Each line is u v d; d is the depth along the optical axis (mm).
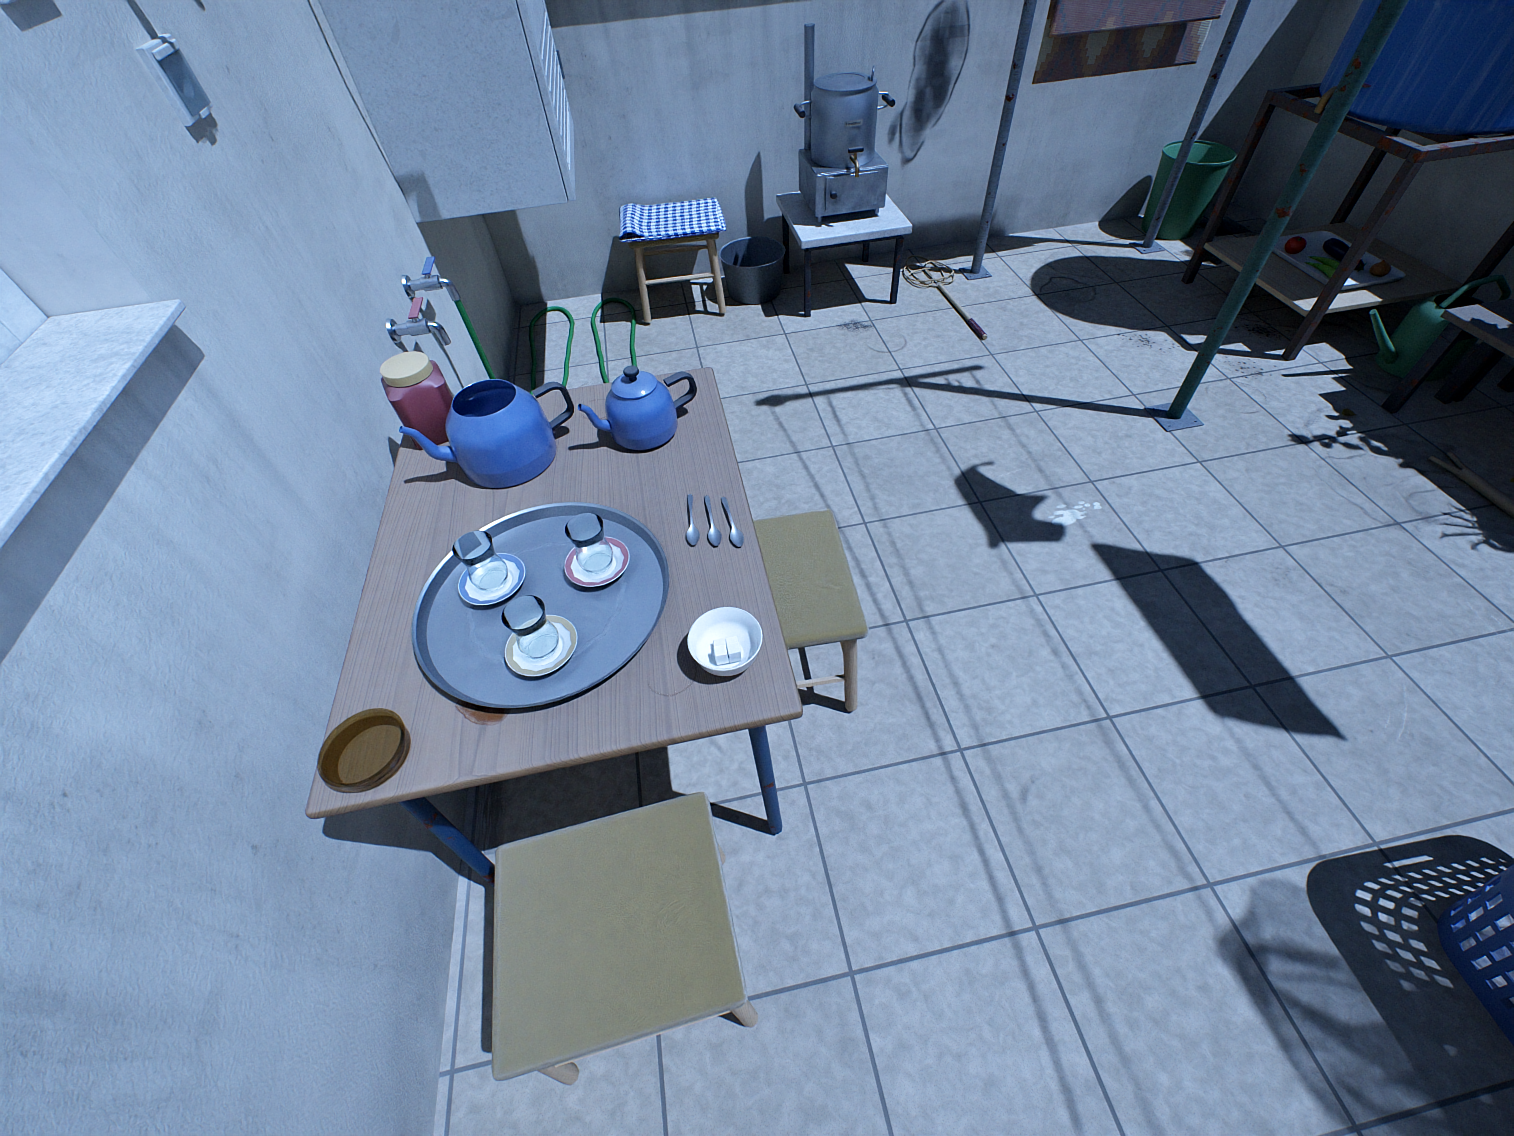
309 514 963
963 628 1529
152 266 747
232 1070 657
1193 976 1068
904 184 2588
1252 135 2113
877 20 2173
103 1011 543
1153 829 1219
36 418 597
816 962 1108
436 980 1078
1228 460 1850
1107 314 2378
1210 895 1143
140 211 745
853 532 1744
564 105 1876
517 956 855
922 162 2539
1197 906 1133
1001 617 1544
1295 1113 954
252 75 1027
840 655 1498
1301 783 1259
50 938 514
